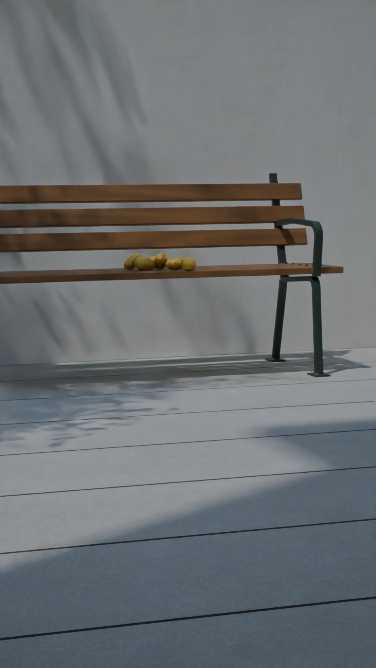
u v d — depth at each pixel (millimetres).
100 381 4941
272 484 3082
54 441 3689
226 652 1932
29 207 5443
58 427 3922
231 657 1911
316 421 3965
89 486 3089
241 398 4456
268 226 5765
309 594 2212
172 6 5535
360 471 3218
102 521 2744
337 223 5861
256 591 2233
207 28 5590
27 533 2653
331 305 5894
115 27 5472
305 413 4119
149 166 5577
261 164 5726
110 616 2109
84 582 2301
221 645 1963
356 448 3520
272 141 5730
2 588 2273
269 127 5719
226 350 5767
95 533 2644
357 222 5889
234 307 5757
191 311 5700
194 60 5588
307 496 2951
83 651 1946
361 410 4163
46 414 4172
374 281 5944
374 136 5870
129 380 4958
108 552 2498
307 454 3445
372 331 5967
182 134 5606
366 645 1955
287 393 4559
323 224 5841
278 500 2915
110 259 5569
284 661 1891
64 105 5443
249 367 5302
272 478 3150
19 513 2827
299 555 2458
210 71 5614
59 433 3818
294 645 1959
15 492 3036
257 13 5649
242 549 2506
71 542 2576
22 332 5489
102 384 4857
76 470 3279
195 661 1896
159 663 1890
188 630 2034
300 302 5848
